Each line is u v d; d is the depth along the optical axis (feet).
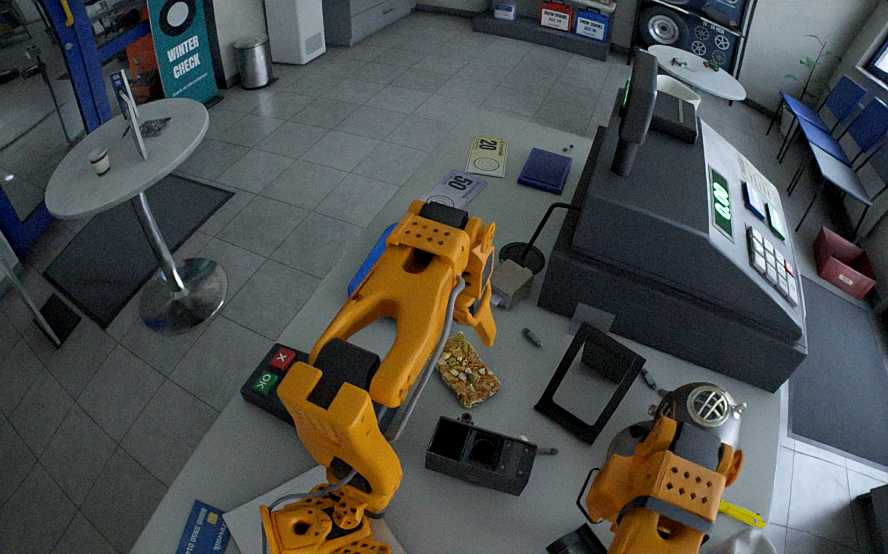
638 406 1.752
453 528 1.467
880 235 6.107
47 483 4.036
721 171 1.857
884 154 5.748
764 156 9.053
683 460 0.726
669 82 7.512
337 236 6.787
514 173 2.723
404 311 0.974
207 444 1.633
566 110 9.429
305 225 6.945
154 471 4.414
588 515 1.037
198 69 9.106
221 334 5.652
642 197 1.606
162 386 5.128
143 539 1.343
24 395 4.793
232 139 8.658
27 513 3.741
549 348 1.938
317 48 11.082
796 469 4.233
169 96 8.676
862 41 7.654
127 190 3.679
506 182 2.663
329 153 8.196
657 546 0.652
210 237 6.802
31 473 4.075
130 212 7.263
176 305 5.832
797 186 8.377
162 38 7.660
